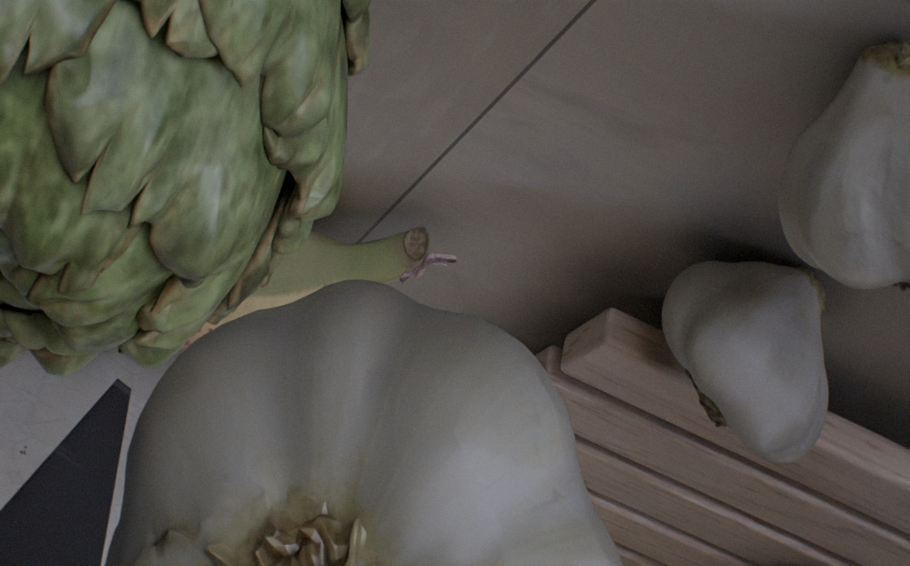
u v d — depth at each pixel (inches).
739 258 18.59
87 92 10.94
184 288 12.40
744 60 15.25
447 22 16.12
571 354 20.10
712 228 18.17
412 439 5.65
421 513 5.61
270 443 5.81
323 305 5.96
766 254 18.33
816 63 14.98
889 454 20.36
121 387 6.09
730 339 17.38
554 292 20.76
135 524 6.02
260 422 5.84
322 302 5.97
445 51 16.59
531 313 21.51
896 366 19.80
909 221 13.61
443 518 5.61
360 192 19.89
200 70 11.41
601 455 22.64
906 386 20.19
